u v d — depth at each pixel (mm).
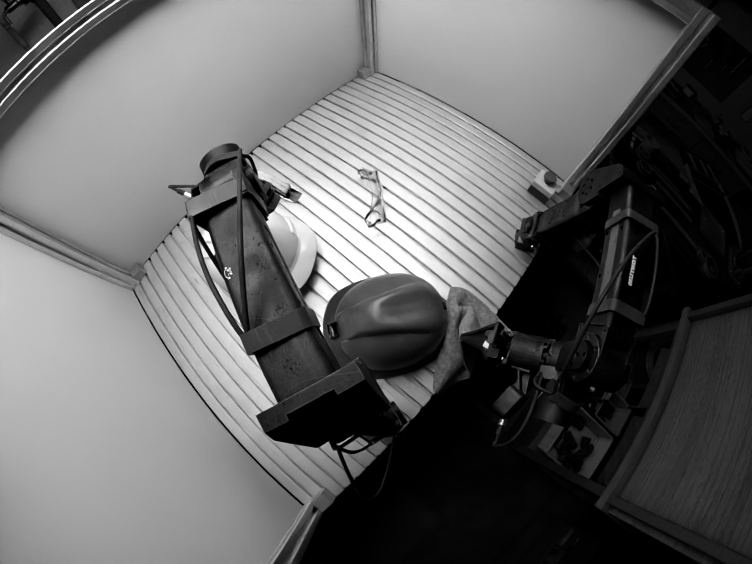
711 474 277
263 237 228
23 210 289
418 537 1193
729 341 414
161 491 281
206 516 309
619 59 335
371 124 811
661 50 249
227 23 415
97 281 528
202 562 225
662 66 258
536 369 347
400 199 743
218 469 438
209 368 638
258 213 250
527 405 1370
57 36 159
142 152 495
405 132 797
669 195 731
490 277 666
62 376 259
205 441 481
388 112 831
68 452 189
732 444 267
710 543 176
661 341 778
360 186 758
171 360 621
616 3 243
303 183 755
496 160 762
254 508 413
